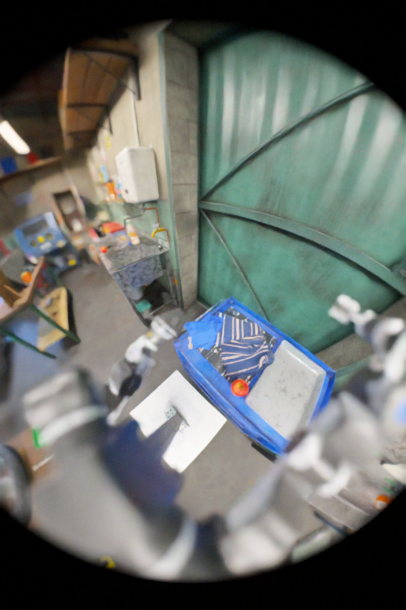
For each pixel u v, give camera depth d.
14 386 0.835
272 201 0.572
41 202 1.588
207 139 0.561
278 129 0.325
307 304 0.719
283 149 0.374
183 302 1.619
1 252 1.401
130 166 0.574
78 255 2.792
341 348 0.542
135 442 0.131
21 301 0.702
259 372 0.497
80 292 2.011
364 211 0.290
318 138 0.253
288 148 0.360
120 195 1.059
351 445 0.062
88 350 1.302
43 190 1.490
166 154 0.557
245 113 0.347
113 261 1.128
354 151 0.193
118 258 1.151
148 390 1.068
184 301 1.622
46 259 2.245
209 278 1.406
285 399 0.411
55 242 1.916
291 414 0.369
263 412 0.389
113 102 0.459
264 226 0.688
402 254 0.228
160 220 1.012
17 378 0.909
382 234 0.270
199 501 0.468
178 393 0.693
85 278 2.311
